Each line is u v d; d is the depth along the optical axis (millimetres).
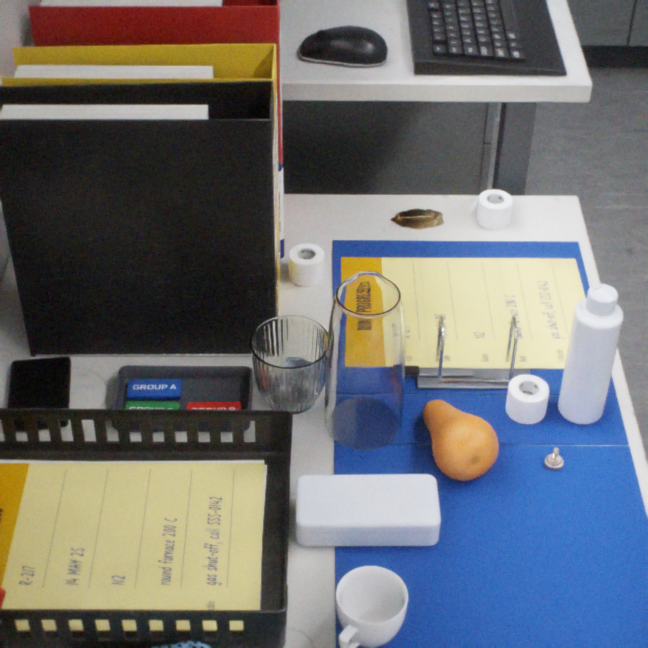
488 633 1182
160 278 1395
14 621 1134
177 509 1283
